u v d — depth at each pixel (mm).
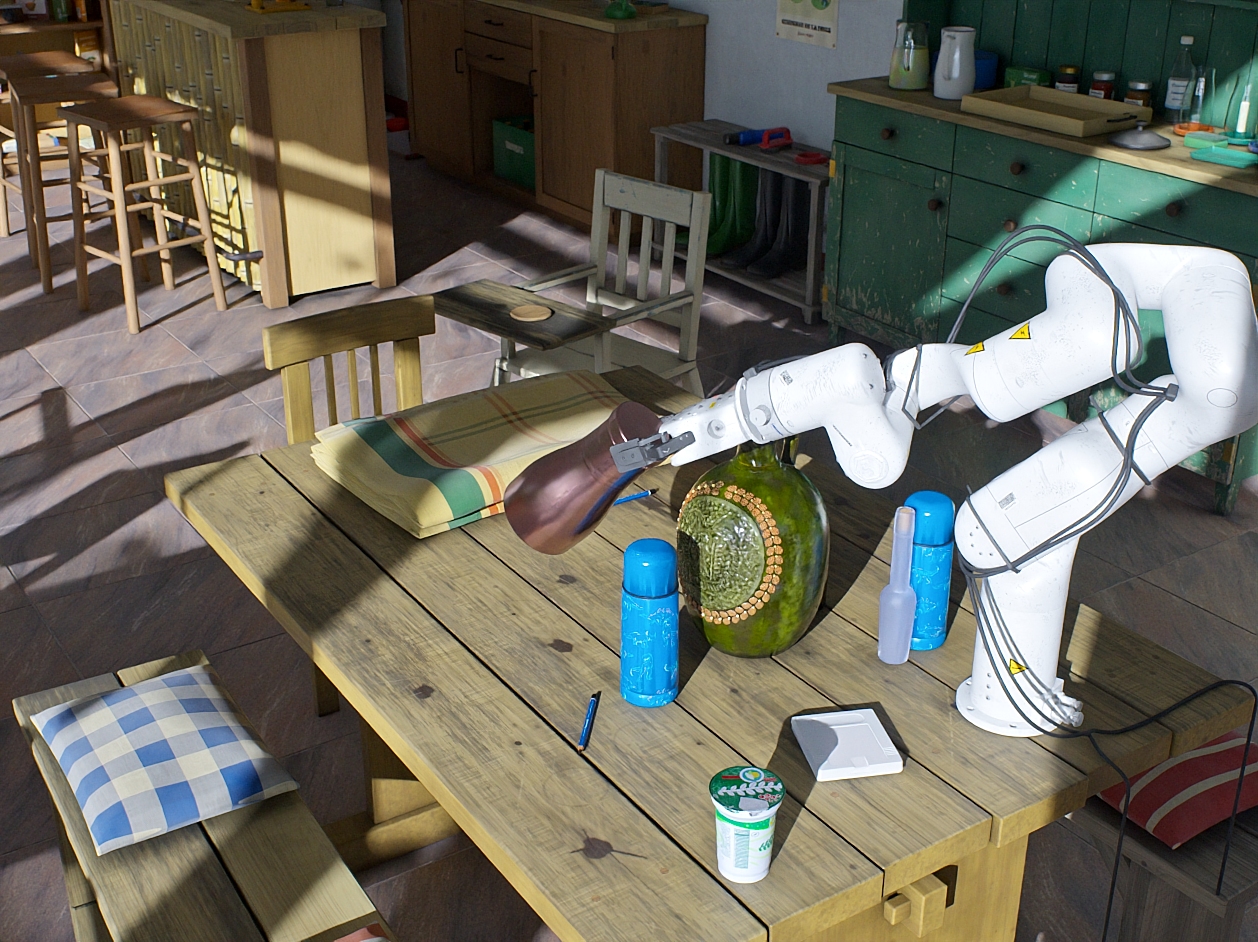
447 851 2782
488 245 6305
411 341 2996
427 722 1792
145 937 1924
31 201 5862
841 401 1584
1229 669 3359
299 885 2014
